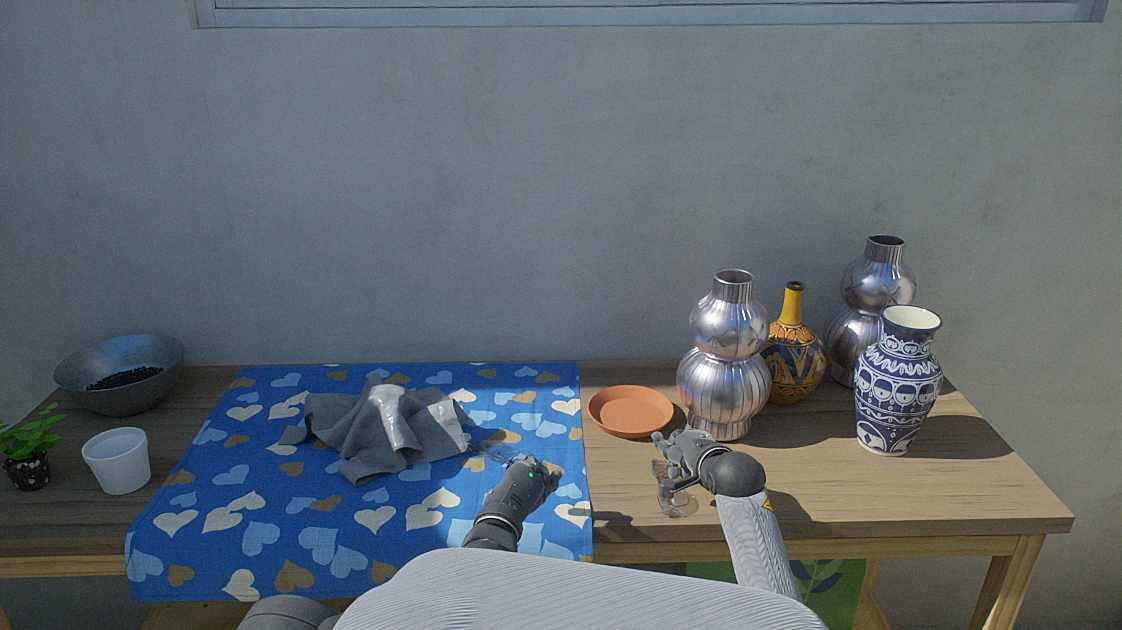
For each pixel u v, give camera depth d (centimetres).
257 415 141.7
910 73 136.4
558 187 144.3
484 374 154.8
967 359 164.3
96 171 140.7
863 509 117.6
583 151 141.3
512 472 103.2
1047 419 172.2
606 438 134.8
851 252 152.1
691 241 150.1
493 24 134.0
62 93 134.2
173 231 146.4
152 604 181.4
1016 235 151.3
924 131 141.3
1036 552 121.6
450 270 151.6
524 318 157.0
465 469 126.7
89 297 152.3
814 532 116.1
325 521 114.7
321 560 113.1
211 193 143.1
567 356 161.4
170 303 153.3
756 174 144.2
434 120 138.0
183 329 156.1
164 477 125.4
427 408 130.5
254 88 134.6
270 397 147.3
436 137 139.4
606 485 123.0
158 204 143.9
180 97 135.0
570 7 133.7
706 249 151.0
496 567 66.4
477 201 145.2
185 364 159.9
